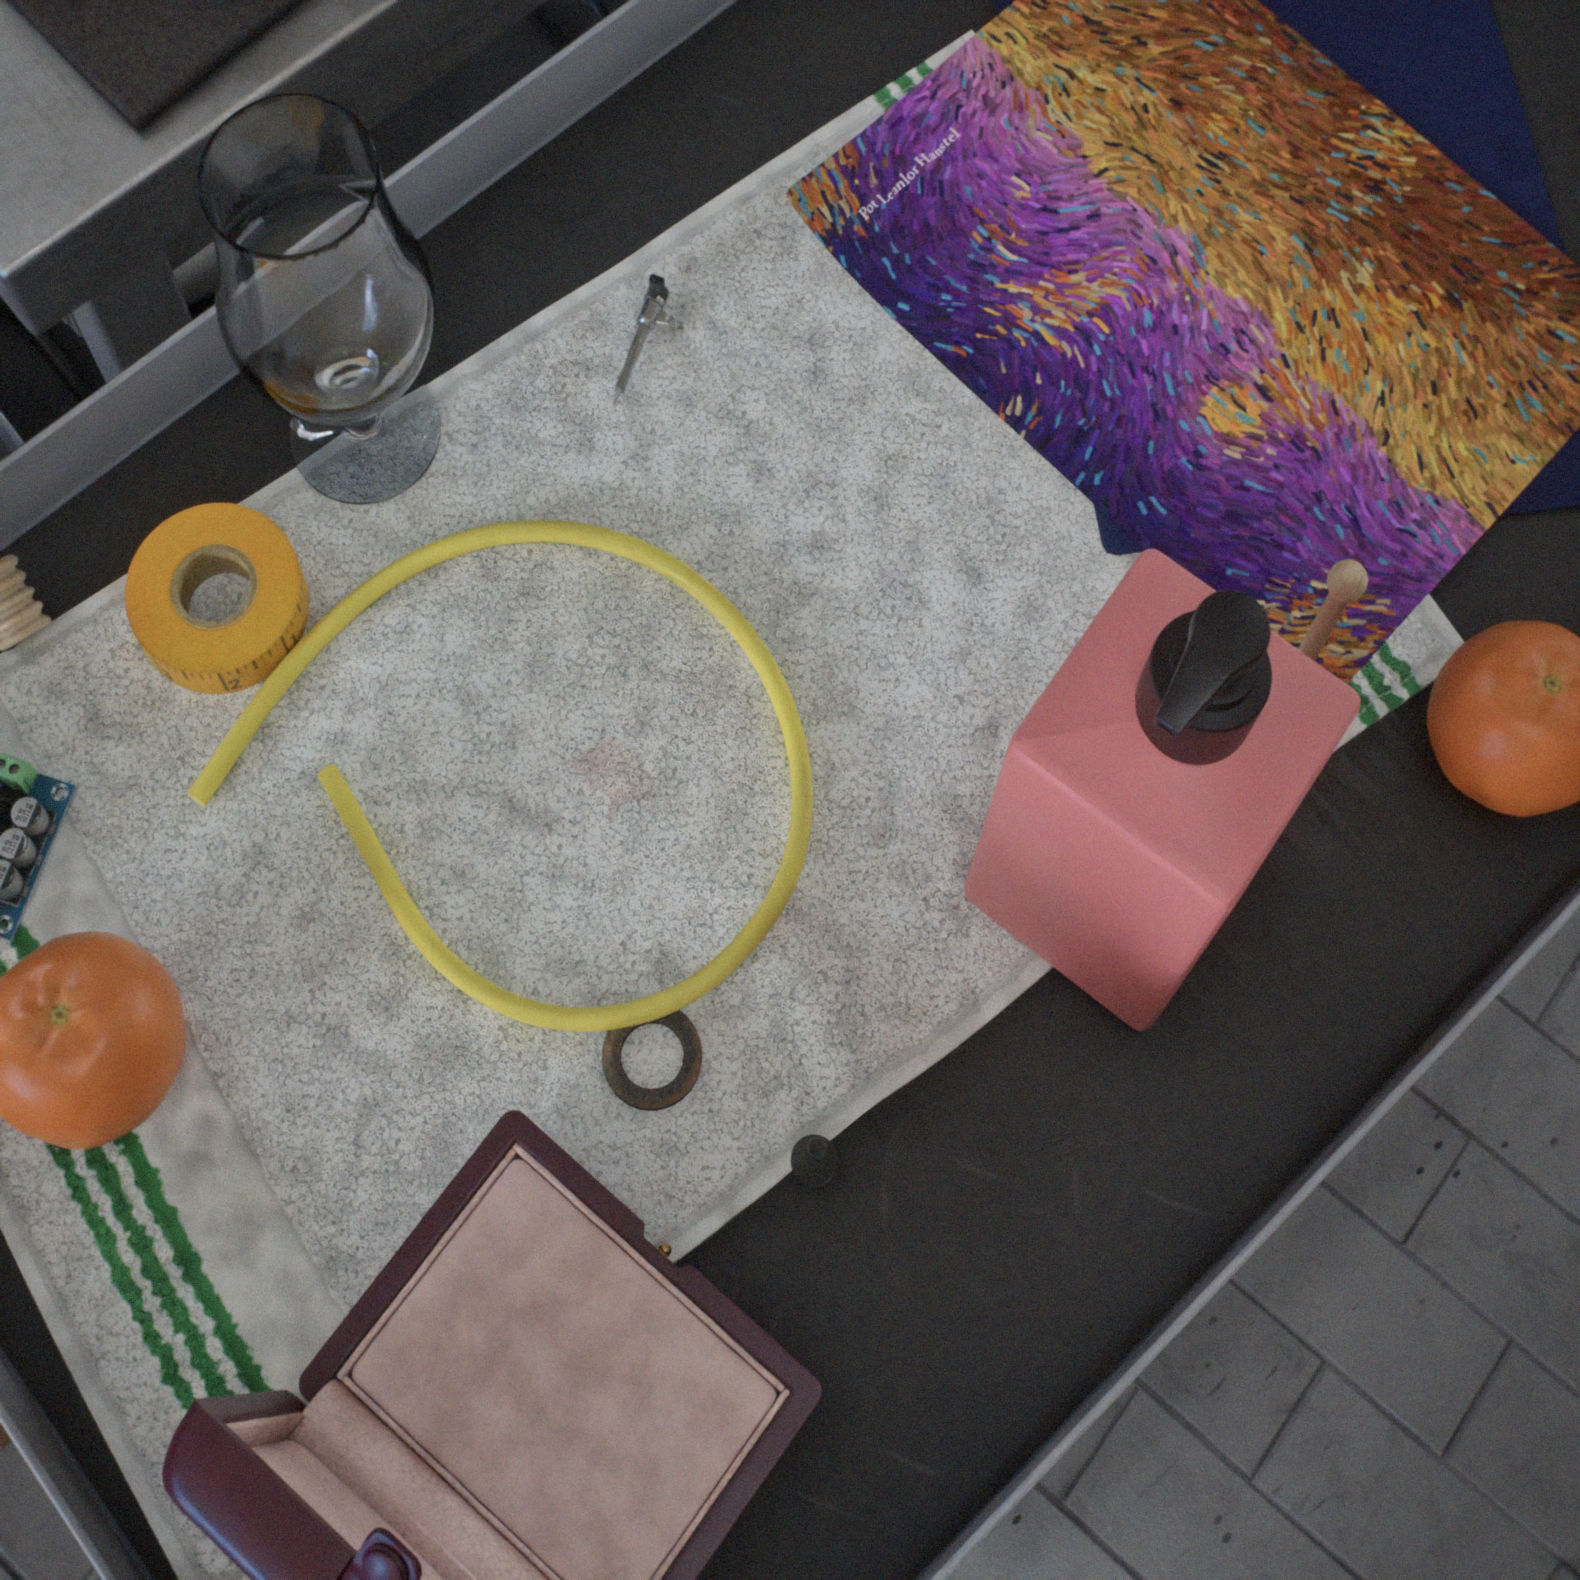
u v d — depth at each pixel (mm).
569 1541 599
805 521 738
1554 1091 1520
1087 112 805
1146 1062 676
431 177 764
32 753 700
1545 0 835
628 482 742
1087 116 804
